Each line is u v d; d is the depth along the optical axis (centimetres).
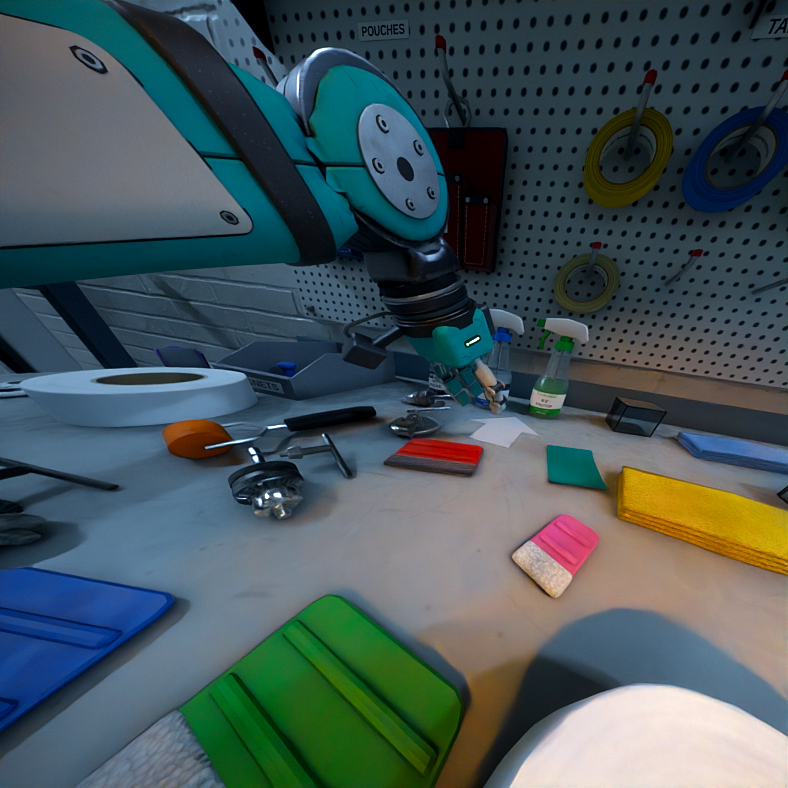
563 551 16.7
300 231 9.1
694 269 40.4
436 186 11.3
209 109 6.6
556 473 28.1
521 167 38.8
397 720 8.7
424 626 12.2
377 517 18.4
